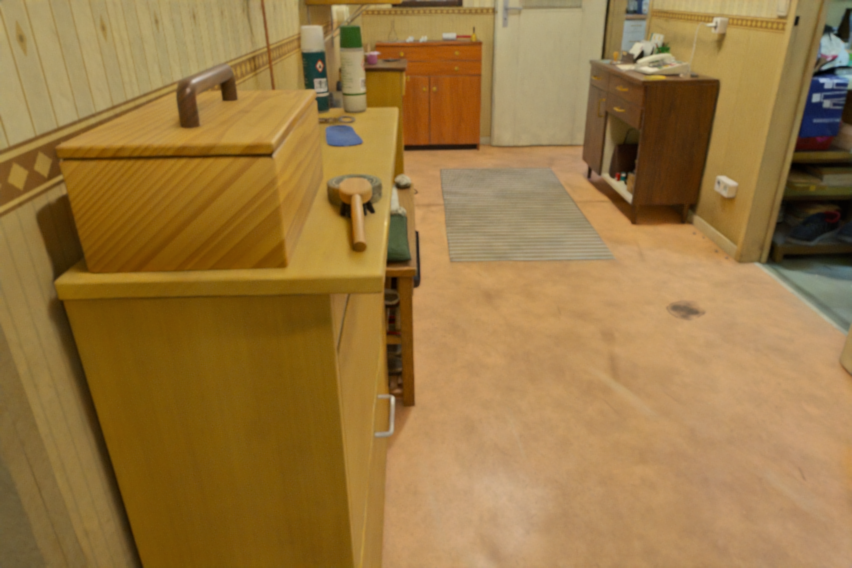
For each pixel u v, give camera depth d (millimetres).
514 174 4336
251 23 1454
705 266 2887
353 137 1173
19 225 584
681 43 3502
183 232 609
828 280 2735
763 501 1569
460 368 2135
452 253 3053
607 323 2409
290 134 674
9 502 559
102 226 603
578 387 2026
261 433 706
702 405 1931
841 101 2628
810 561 1404
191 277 614
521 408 1928
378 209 797
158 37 915
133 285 613
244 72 1384
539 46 4782
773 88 2601
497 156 4827
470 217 3531
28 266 596
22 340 584
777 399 1954
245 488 741
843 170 2861
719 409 1911
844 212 3238
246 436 707
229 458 721
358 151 1085
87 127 710
